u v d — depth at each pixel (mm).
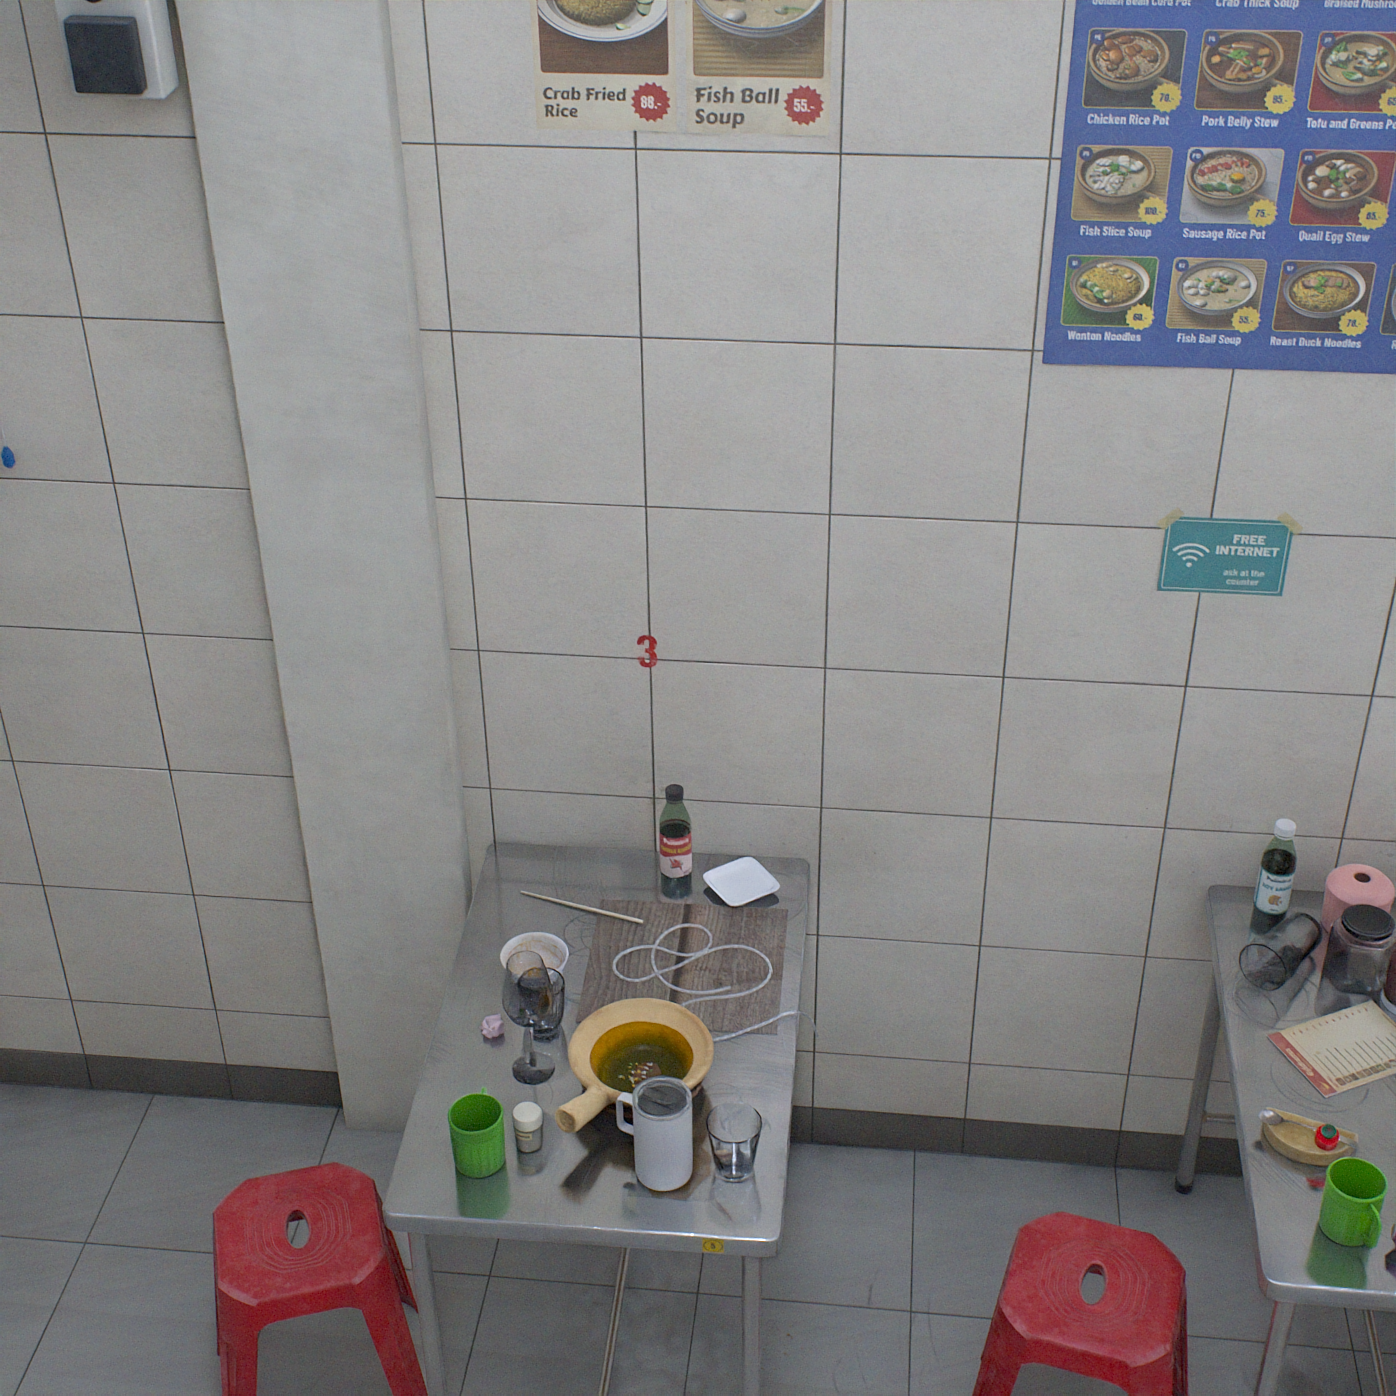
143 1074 4223
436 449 3316
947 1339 3701
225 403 3315
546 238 3090
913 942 3783
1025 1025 3864
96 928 4006
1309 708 3398
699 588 3406
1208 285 3008
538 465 3311
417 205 3086
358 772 3634
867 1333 3713
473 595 3469
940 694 3468
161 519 3455
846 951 3814
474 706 3598
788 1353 3678
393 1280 3360
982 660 3420
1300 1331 3705
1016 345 3098
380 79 2921
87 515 3468
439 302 3170
